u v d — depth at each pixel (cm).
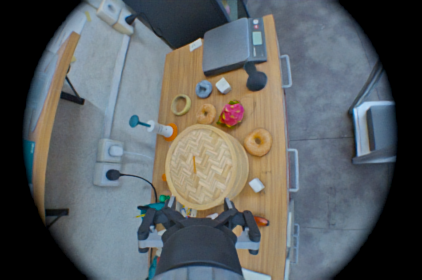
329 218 102.1
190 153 50.1
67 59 28.9
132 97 71.2
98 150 55.5
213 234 13.7
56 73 27.2
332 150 109.5
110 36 61.8
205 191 45.8
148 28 80.4
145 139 76.3
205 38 67.1
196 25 78.4
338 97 113.1
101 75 58.8
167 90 79.0
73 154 49.2
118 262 58.0
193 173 48.1
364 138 89.4
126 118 68.1
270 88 54.1
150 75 81.0
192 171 48.4
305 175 115.4
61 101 46.5
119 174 56.3
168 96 77.8
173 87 77.3
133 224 66.8
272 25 57.9
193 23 77.2
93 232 51.8
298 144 121.8
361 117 92.0
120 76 66.2
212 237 13.3
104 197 57.2
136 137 72.0
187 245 12.1
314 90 122.6
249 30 58.6
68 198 46.4
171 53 83.3
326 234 100.7
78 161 50.5
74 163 49.3
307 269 100.7
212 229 14.4
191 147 50.6
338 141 108.5
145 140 76.3
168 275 8.8
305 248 105.1
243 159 49.1
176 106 73.9
